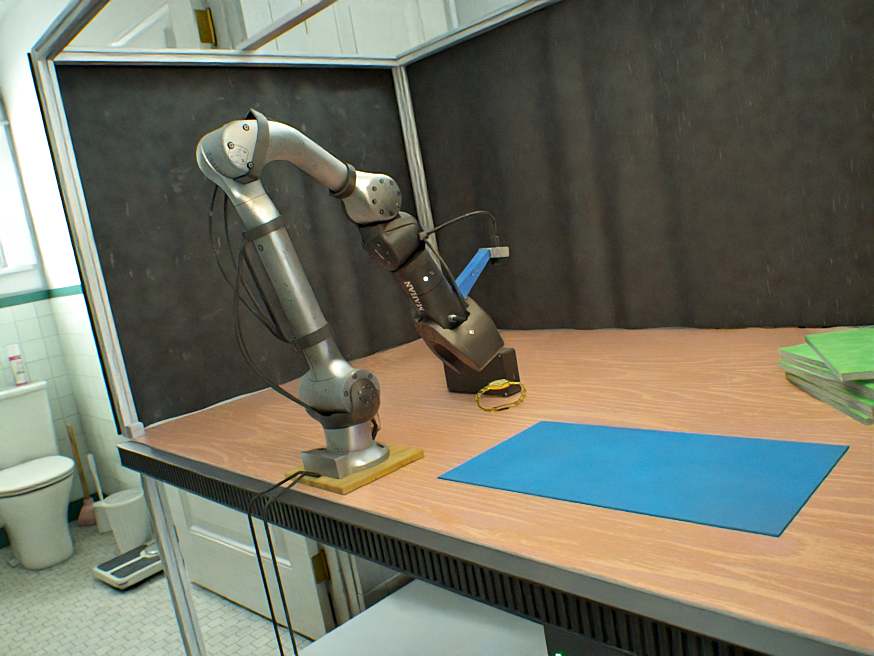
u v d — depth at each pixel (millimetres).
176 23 1933
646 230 1598
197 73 1618
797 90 1310
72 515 3719
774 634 504
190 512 2628
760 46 1344
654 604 569
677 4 1424
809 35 1272
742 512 683
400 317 2019
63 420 3704
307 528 923
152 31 2045
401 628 1780
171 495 2683
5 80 3437
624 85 1552
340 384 956
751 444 846
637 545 662
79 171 1443
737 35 1364
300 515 929
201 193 1630
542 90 1710
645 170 1570
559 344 1644
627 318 1671
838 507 663
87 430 3724
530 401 1213
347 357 1906
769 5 1314
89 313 1465
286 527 964
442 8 2331
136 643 2366
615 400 1132
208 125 1635
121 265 1511
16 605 2806
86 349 3433
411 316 2052
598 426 1012
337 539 875
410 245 1067
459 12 2339
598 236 1693
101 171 1482
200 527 2598
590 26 1578
